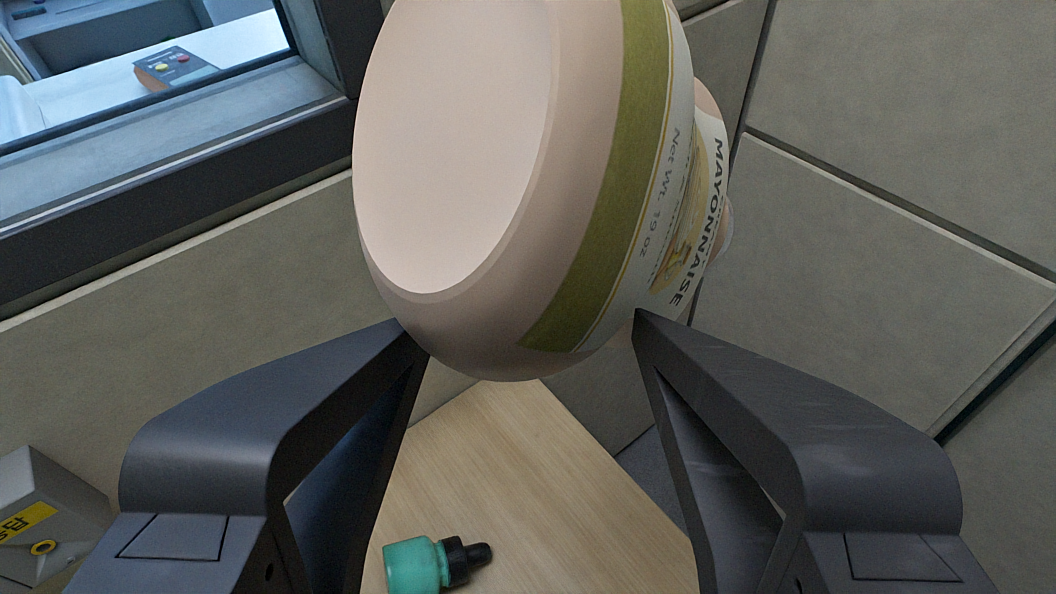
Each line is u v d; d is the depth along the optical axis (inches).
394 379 4.60
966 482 27.67
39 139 13.02
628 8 3.71
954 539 2.68
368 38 12.53
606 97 3.55
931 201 19.91
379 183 4.03
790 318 28.19
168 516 2.79
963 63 17.17
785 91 22.41
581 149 3.48
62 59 85.85
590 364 29.85
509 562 18.64
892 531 2.70
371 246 3.99
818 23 20.09
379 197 4.03
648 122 3.97
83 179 11.88
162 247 12.62
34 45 82.99
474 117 3.63
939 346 22.36
